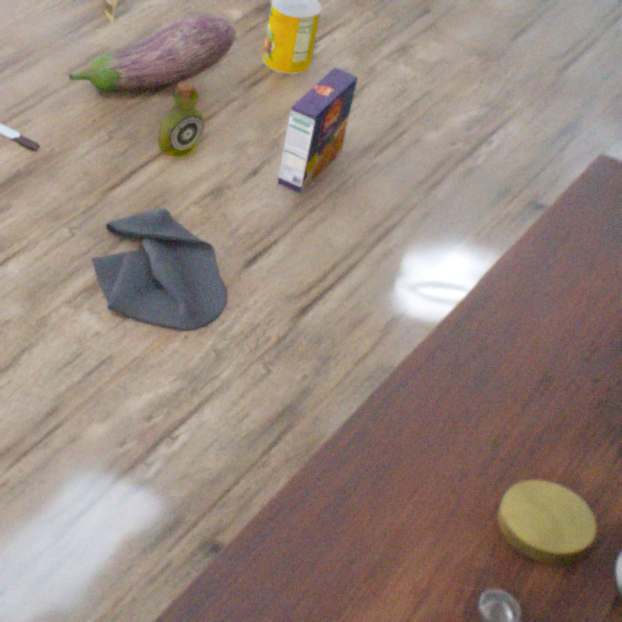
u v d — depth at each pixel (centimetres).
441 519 130.5
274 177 206.1
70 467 159.7
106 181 201.4
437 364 146.6
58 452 161.2
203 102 219.4
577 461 137.9
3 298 180.3
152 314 180.0
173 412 167.8
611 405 144.4
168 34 217.6
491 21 247.9
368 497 131.7
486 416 141.5
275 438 166.2
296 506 130.0
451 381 144.9
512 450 138.2
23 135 208.0
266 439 165.9
